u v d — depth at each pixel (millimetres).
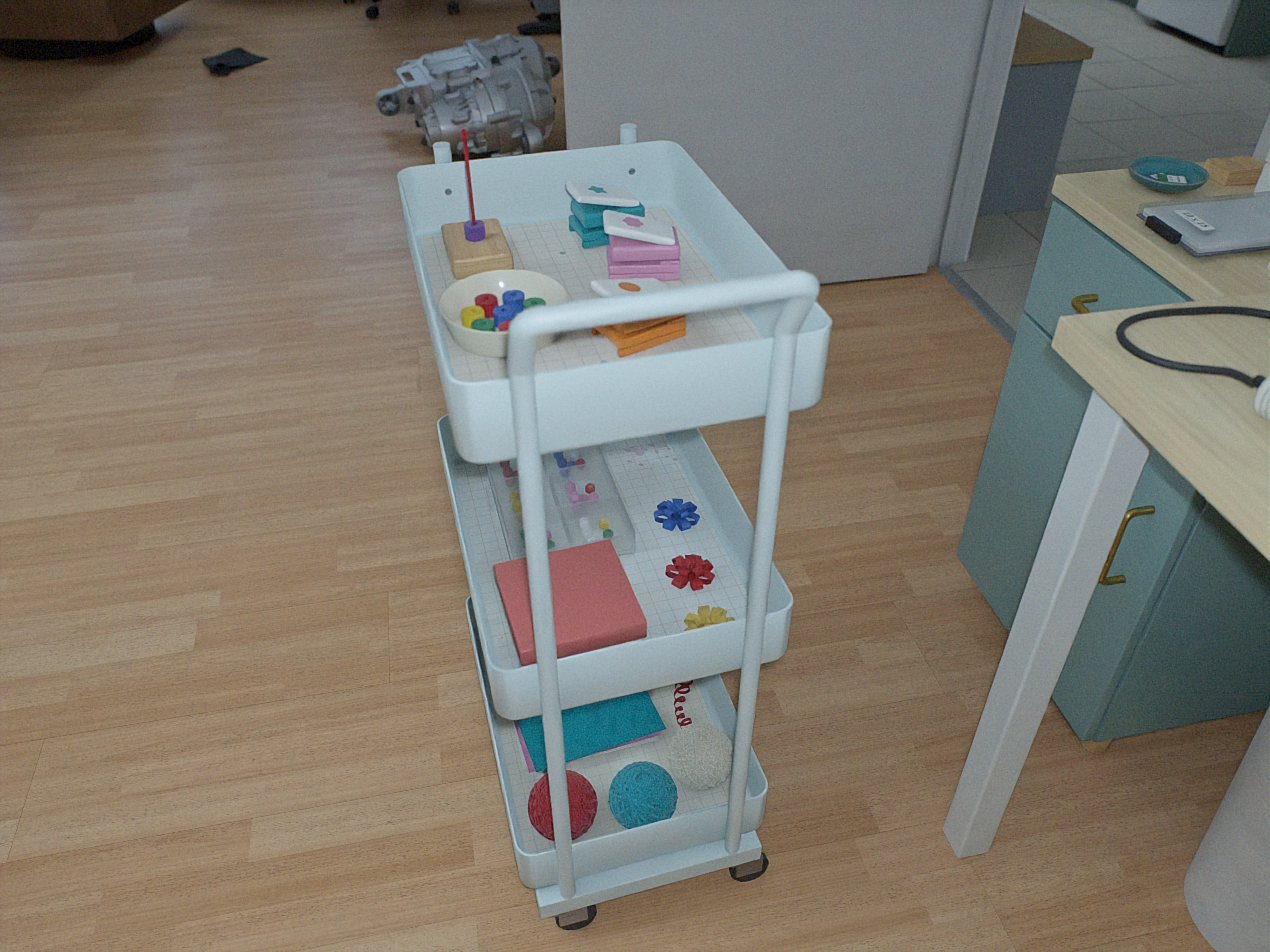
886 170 2294
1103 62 3898
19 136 3259
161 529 1751
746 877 1226
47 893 1225
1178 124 3354
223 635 1556
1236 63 3889
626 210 1017
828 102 2163
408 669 1503
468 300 915
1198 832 1291
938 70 2171
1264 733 1041
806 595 1625
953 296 2415
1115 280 1132
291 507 1798
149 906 1212
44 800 1327
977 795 1179
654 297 645
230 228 2713
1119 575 1188
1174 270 1038
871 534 1741
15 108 3472
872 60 2126
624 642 951
